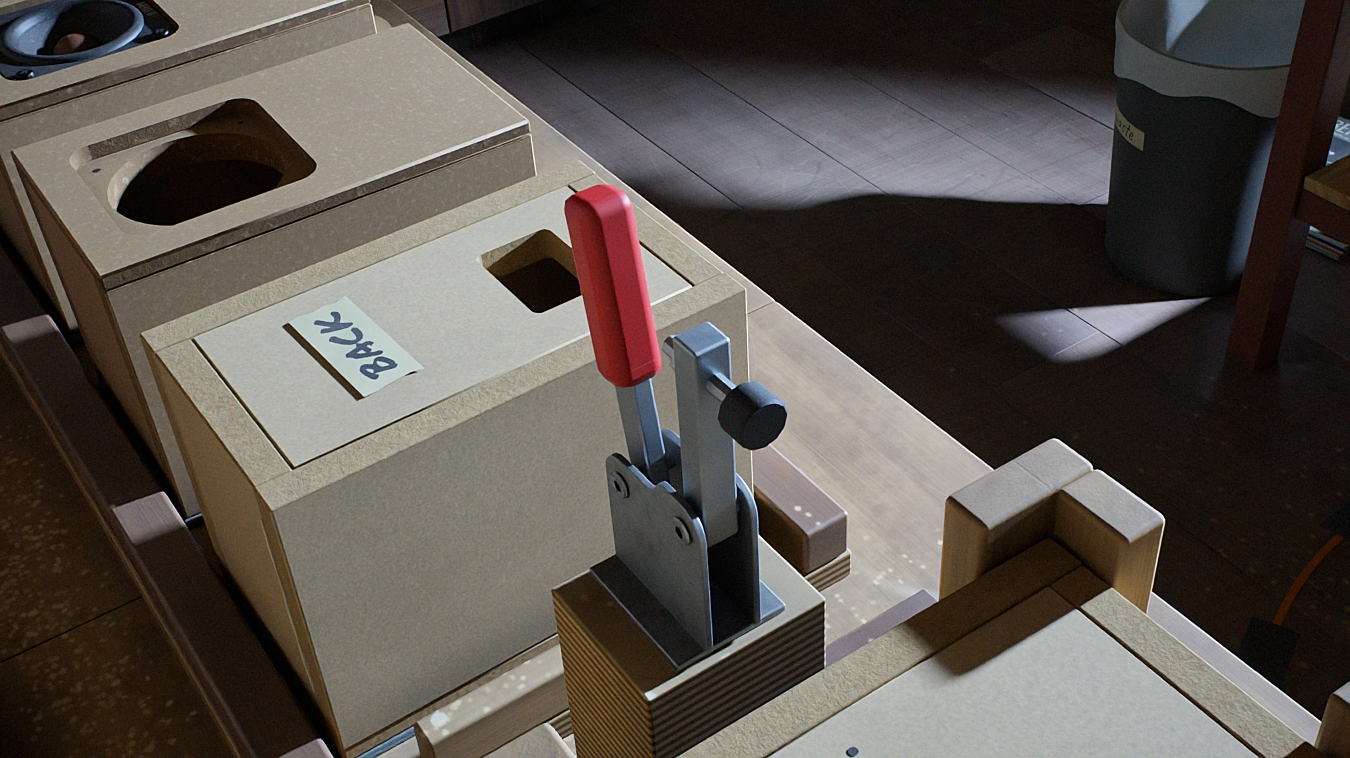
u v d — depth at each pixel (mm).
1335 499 1803
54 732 528
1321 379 1963
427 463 446
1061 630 378
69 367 628
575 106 2597
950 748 354
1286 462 1853
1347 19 1682
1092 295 2121
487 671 510
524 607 503
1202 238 2038
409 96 593
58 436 615
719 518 371
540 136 809
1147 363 2005
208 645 511
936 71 2616
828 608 549
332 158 561
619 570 414
